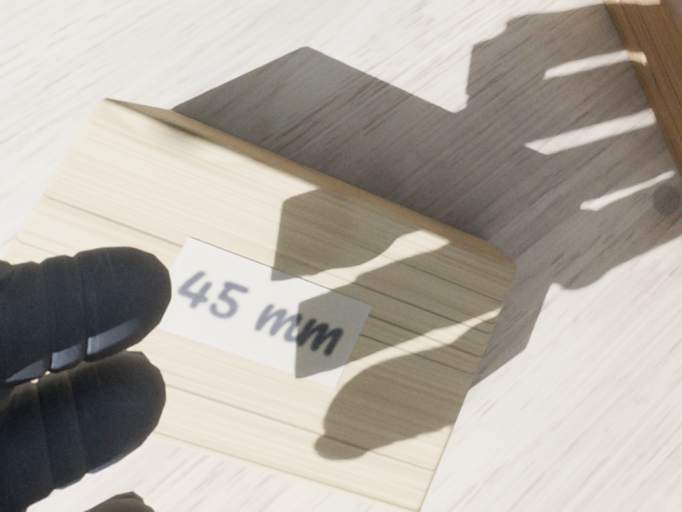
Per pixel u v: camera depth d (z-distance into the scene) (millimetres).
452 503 192
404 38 208
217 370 140
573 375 209
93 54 181
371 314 151
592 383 210
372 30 205
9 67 174
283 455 141
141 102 182
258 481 178
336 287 149
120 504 97
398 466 148
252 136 190
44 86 176
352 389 147
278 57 195
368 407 148
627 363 215
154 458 172
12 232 169
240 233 145
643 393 215
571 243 215
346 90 200
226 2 193
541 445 203
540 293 209
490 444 198
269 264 146
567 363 209
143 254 91
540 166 215
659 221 226
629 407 213
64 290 81
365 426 147
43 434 86
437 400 152
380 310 151
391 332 152
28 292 78
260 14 195
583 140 221
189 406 137
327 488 143
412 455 149
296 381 144
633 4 210
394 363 151
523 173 213
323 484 143
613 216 221
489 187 209
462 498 193
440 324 155
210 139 147
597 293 215
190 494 173
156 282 90
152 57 185
